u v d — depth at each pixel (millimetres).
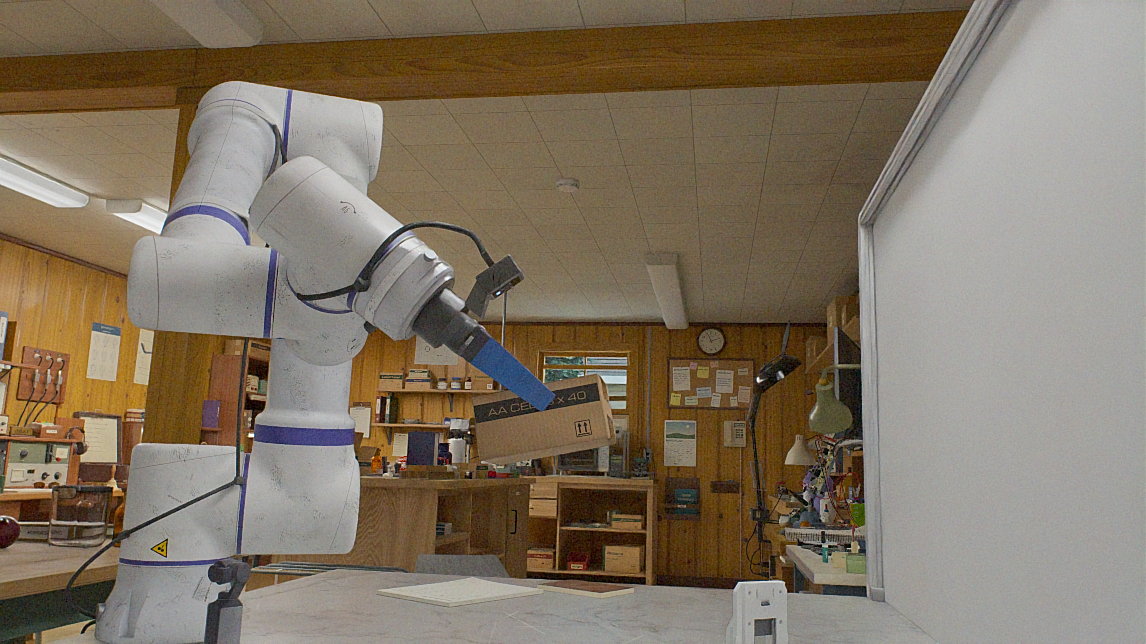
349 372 1415
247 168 1151
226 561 1087
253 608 1547
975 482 1221
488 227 4853
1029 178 1012
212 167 1098
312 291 877
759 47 2526
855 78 2622
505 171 3920
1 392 5329
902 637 1462
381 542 4029
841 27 2498
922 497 1539
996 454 1129
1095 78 834
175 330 911
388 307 828
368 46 2725
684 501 7456
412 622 1460
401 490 4057
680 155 3653
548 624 1480
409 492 4049
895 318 1782
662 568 7431
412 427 7989
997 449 1125
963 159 1287
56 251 5763
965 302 1274
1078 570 870
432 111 3276
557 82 2713
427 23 2621
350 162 1403
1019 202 1045
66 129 3575
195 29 2554
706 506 7464
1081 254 865
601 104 3166
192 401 2705
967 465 1261
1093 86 839
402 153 3732
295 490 1326
